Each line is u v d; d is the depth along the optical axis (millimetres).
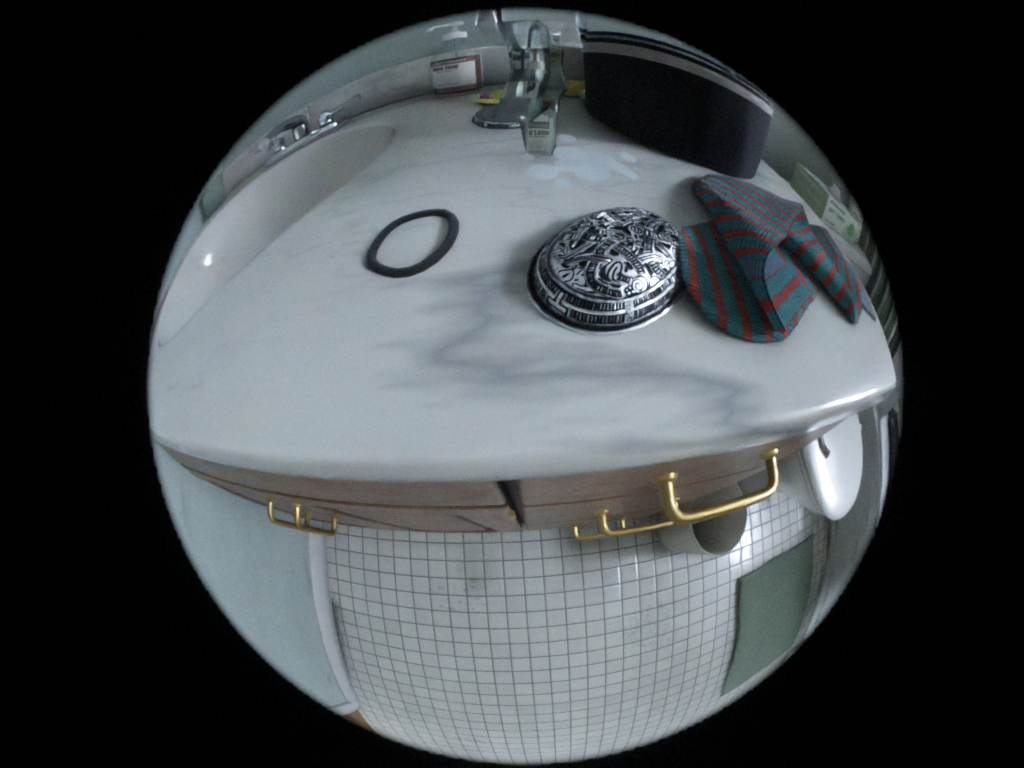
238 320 111
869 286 423
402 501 228
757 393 89
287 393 92
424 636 684
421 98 304
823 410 87
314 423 87
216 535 335
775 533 767
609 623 703
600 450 86
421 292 109
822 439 270
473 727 498
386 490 185
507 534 835
